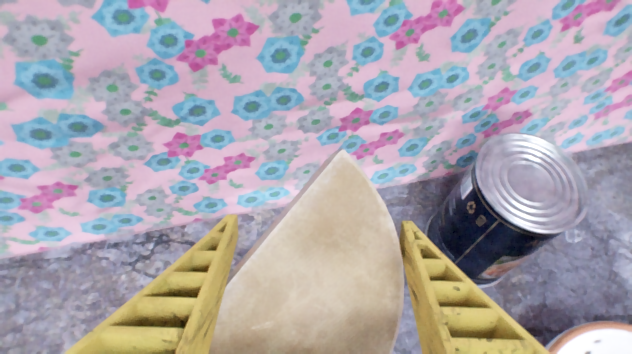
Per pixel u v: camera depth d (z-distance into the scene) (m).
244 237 0.418
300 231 0.173
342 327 0.173
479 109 0.386
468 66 0.331
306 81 0.298
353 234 0.176
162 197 0.369
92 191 0.336
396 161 0.424
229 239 0.172
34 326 0.358
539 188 0.344
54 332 0.358
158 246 0.404
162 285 0.146
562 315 0.419
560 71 0.369
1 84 0.236
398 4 0.263
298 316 0.171
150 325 0.139
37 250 0.386
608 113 0.459
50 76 0.240
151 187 0.352
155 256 0.399
